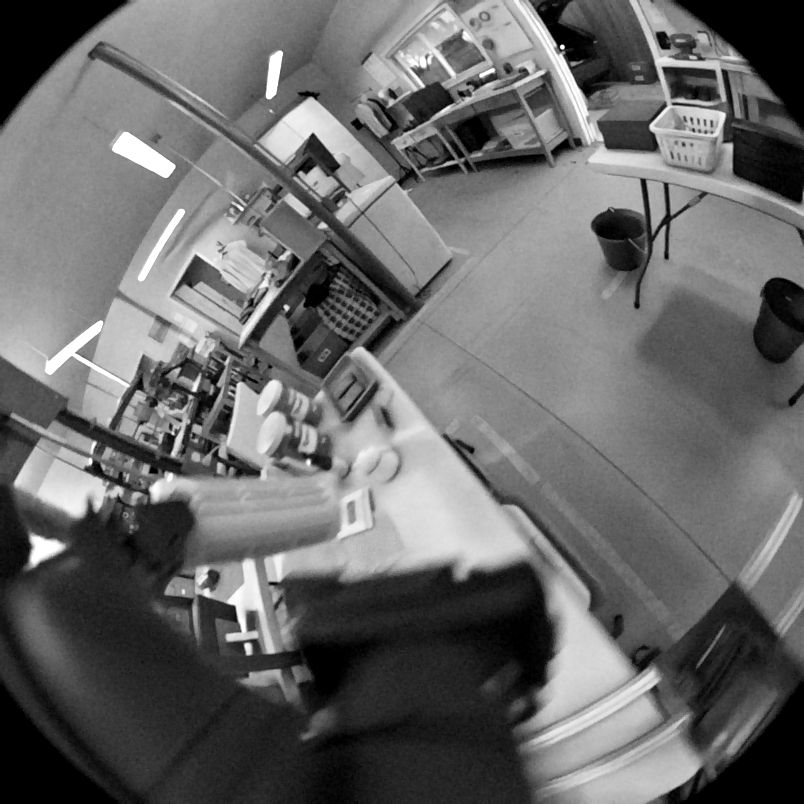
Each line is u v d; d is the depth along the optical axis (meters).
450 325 1.731
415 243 1.813
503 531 0.366
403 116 2.859
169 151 1.695
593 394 0.998
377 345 2.165
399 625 0.069
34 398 0.315
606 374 0.986
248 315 1.901
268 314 1.654
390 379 0.698
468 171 2.785
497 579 0.083
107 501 2.897
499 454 1.176
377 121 2.806
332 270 1.893
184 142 1.815
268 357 1.732
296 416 0.751
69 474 2.623
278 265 1.624
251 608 0.653
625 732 0.109
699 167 0.266
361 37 1.473
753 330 0.528
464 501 0.427
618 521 0.747
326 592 0.104
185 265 3.462
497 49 1.084
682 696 0.073
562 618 0.256
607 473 0.845
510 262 1.625
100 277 2.142
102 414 3.770
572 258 1.314
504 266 1.645
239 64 1.196
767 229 0.427
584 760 0.110
